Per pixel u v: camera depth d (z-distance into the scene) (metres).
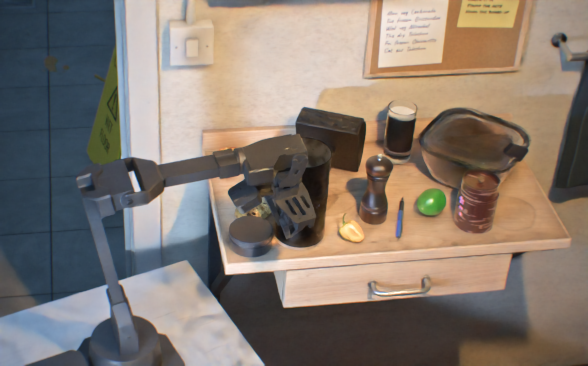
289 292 2.225
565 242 2.275
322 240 2.220
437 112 2.523
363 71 2.410
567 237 2.275
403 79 2.453
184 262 2.376
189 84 2.363
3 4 4.863
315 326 2.859
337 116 2.328
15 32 4.675
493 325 2.976
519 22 2.402
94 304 2.257
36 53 4.549
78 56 4.548
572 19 2.438
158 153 2.435
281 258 2.173
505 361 3.071
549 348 3.072
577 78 2.537
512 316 2.969
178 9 2.253
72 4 4.897
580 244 2.854
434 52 2.408
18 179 3.872
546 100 2.558
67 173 3.912
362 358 2.962
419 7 2.334
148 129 2.393
